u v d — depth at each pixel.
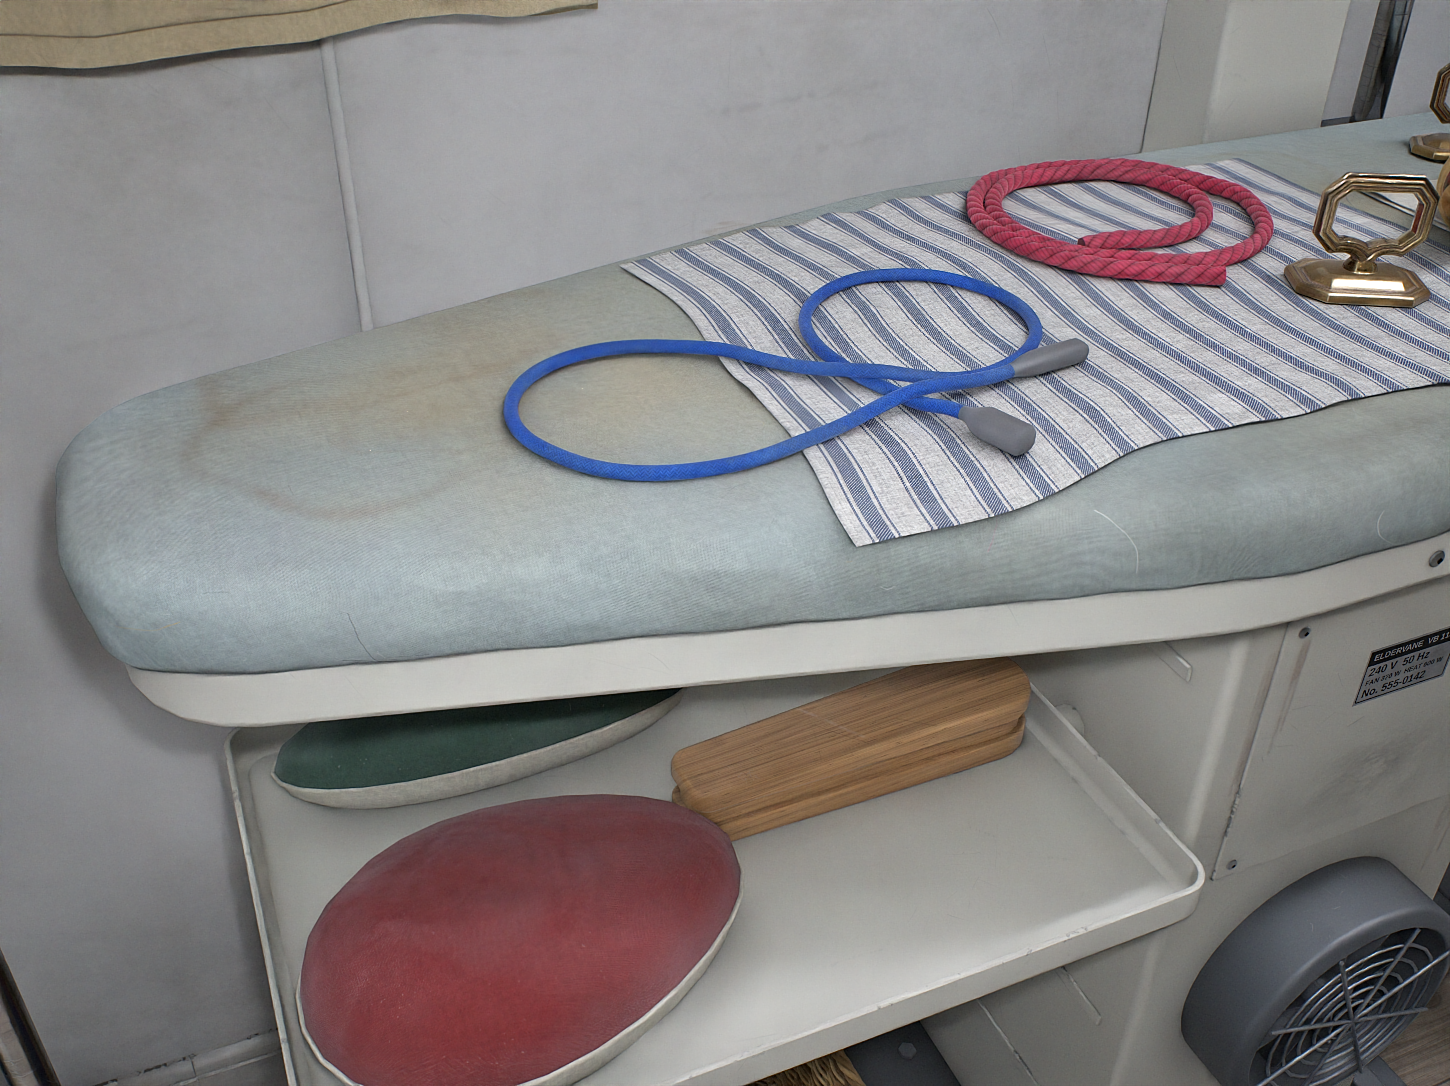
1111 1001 0.960
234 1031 1.262
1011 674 0.873
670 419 0.609
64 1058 1.197
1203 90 0.956
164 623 0.513
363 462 0.577
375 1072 0.621
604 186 0.970
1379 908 0.897
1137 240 0.764
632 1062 0.688
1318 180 0.878
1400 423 0.612
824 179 1.037
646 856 0.691
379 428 0.601
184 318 0.902
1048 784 0.855
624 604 0.539
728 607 0.547
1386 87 1.090
